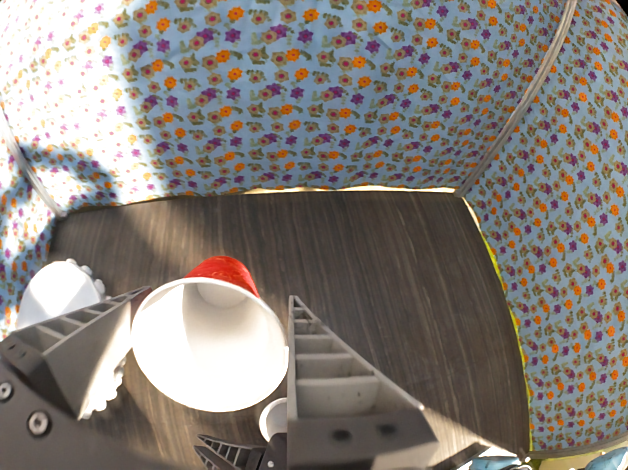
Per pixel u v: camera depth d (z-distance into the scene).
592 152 0.258
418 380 0.442
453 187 0.741
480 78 0.381
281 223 0.587
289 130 0.483
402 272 0.565
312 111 0.457
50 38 0.134
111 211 0.537
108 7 0.164
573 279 0.349
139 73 0.300
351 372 0.075
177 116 0.396
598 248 0.273
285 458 0.154
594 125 0.227
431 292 0.548
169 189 0.563
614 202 0.214
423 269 0.577
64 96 0.253
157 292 0.098
